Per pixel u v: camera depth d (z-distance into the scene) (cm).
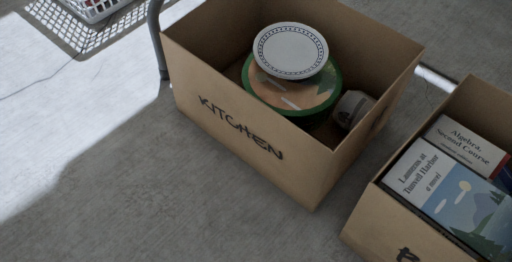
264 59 77.5
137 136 90.0
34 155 86.9
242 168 86.4
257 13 97.1
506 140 74.3
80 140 89.1
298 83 76.9
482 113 74.1
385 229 64.1
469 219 58.0
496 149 67.1
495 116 72.7
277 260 76.1
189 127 91.7
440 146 67.1
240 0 88.4
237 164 86.9
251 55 80.7
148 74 99.8
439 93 99.1
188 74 77.5
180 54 74.2
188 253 76.4
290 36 81.8
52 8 111.1
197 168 86.1
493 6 116.4
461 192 60.2
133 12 111.5
